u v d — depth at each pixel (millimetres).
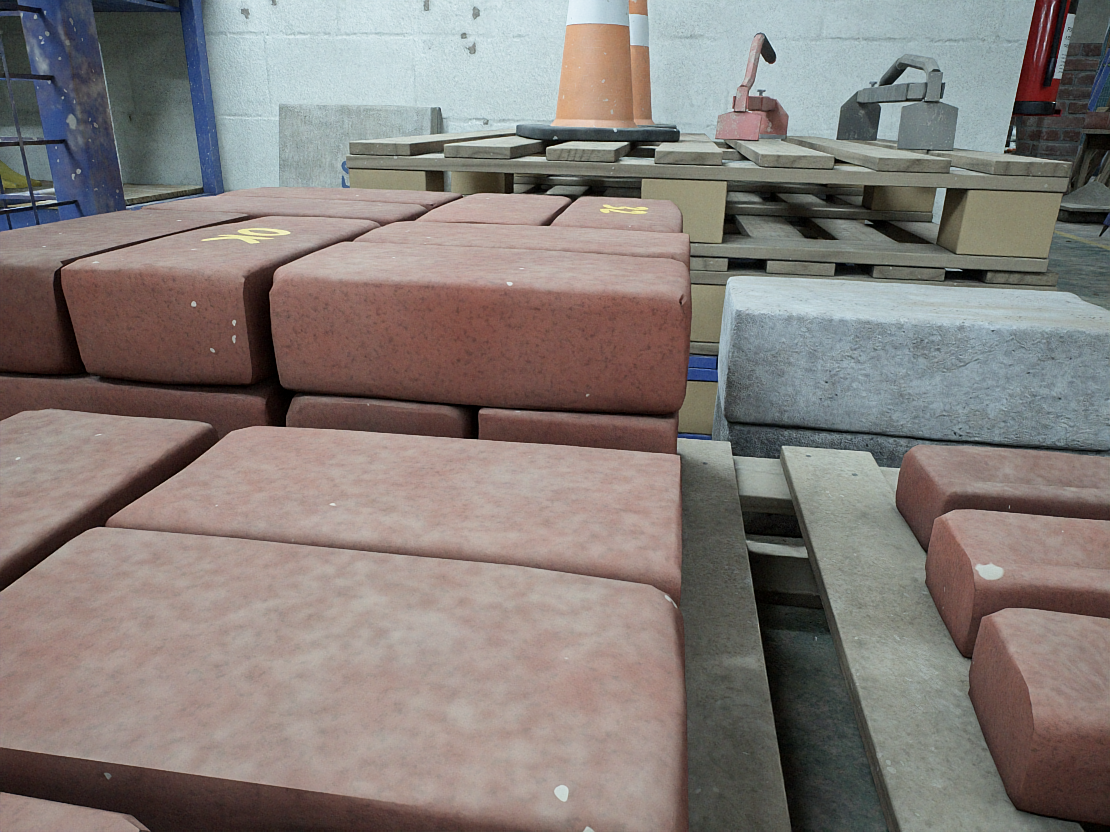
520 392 397
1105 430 866
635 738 193
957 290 1010
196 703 200
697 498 746
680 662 225
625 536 285
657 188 1122
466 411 413
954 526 569
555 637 229
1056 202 1050
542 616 239
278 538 284
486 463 341
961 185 1059
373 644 224
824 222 1560
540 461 344
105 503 307
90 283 406
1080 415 865
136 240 476
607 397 392
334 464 337
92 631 227
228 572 257
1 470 324
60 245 453
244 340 405
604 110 1426
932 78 1296
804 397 907
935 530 598
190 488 313
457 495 312
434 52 2266
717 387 1196
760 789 425
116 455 340
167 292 402
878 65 2116
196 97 2313
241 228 527
